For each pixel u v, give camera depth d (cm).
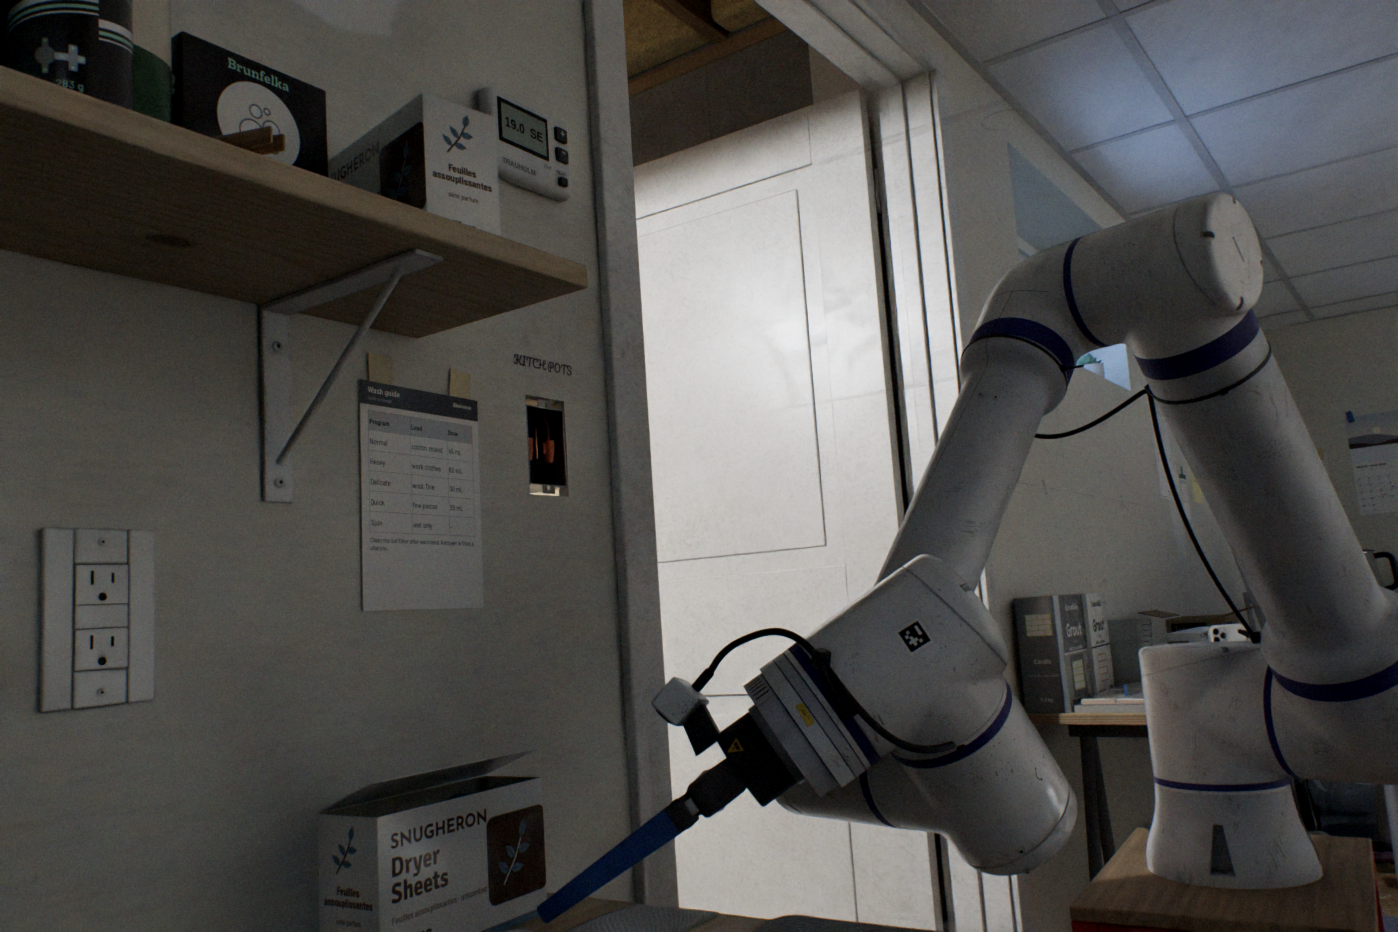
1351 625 117.4
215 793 75.3
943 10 209.3
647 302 238.1
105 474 71.9
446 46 103.1
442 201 76.9
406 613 90.5
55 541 68.4
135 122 55.7
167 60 69.2
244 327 81.7
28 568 67.4
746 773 74.1
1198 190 315.1
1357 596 116.6
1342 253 387.8
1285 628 121.1
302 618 82.5
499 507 100.9
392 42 97.6
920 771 77.0
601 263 117.5
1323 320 485.2
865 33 193.5
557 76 116.2
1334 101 262.6
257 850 77.2
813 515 212.0
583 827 104.6
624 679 111.8
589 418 113.2
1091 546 259.7
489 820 81.3
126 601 71.4
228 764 76.3
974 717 74.6
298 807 80.2
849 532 207.2
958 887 195.0
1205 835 134.2
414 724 89.8
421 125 76.8
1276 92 254.8
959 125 220.8
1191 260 101.7
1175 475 348.0
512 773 98.0
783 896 209.8
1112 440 288.9
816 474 212.3
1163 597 312.8
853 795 85.0
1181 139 278.1
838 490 210.0
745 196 226.6
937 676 73.1
